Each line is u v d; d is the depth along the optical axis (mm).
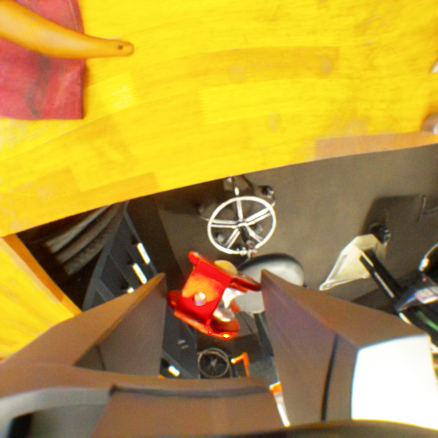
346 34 186
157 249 1418
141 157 248
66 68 164
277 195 1298
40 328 450
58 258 554
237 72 207
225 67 203
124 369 51
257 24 176
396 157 1241
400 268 2190
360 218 1524
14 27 133
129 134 230
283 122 246
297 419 56
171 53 186
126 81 196
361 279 2082
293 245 1568
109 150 237
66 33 137
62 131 210
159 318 91
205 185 1198
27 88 167
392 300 1325
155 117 225
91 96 196
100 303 604
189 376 1280
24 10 131
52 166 231
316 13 173
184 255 1474
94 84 189
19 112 177
